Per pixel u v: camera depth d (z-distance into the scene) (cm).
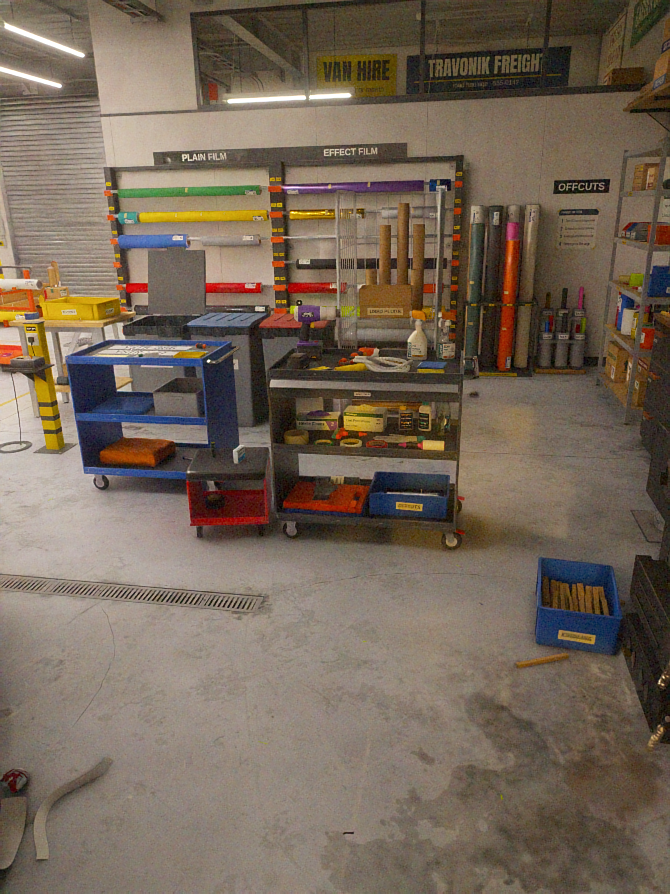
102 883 169.8
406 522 323.3
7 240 1185.1
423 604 284.7
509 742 211.3
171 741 214.5
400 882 168.5
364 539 340.9
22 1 715.8
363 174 658.5
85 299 551.2
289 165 662.5
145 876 171.4
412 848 177.3
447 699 230.1
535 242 623.1
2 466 448.7
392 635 264.8
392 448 312.3
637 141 606.8
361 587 298.3
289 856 175.8
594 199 629.5
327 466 436.8
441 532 346.4
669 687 196.3
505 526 351.3
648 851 175.1
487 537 340.2
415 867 172.2
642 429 458.8
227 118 663.3
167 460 415.0
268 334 485.4
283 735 216.0
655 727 195.5
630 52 755.5
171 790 196.5
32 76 920.1
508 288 624.9
